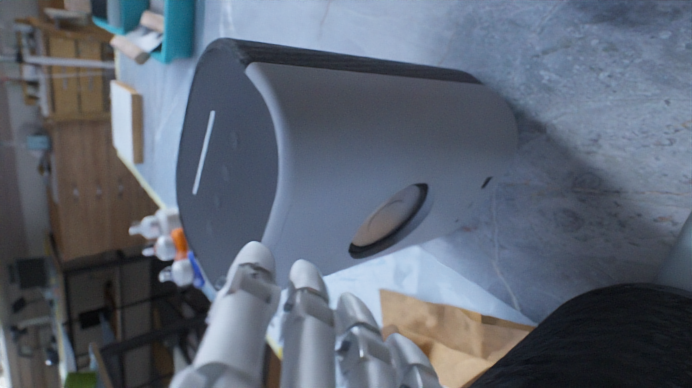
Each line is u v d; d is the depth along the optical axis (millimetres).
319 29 514
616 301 230
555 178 322
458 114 273
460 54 371
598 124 295
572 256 319
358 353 110
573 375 162
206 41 760
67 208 2585
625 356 172
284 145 180
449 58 380
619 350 177
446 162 264
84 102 2278
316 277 137
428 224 312
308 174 188
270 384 2282
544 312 341
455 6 369
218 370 76
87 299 3626
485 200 354
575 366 169
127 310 3926
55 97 2180
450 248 404
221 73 217
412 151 237
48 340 3499
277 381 2216
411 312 449
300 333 102
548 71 316
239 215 220
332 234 230
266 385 2359
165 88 957
